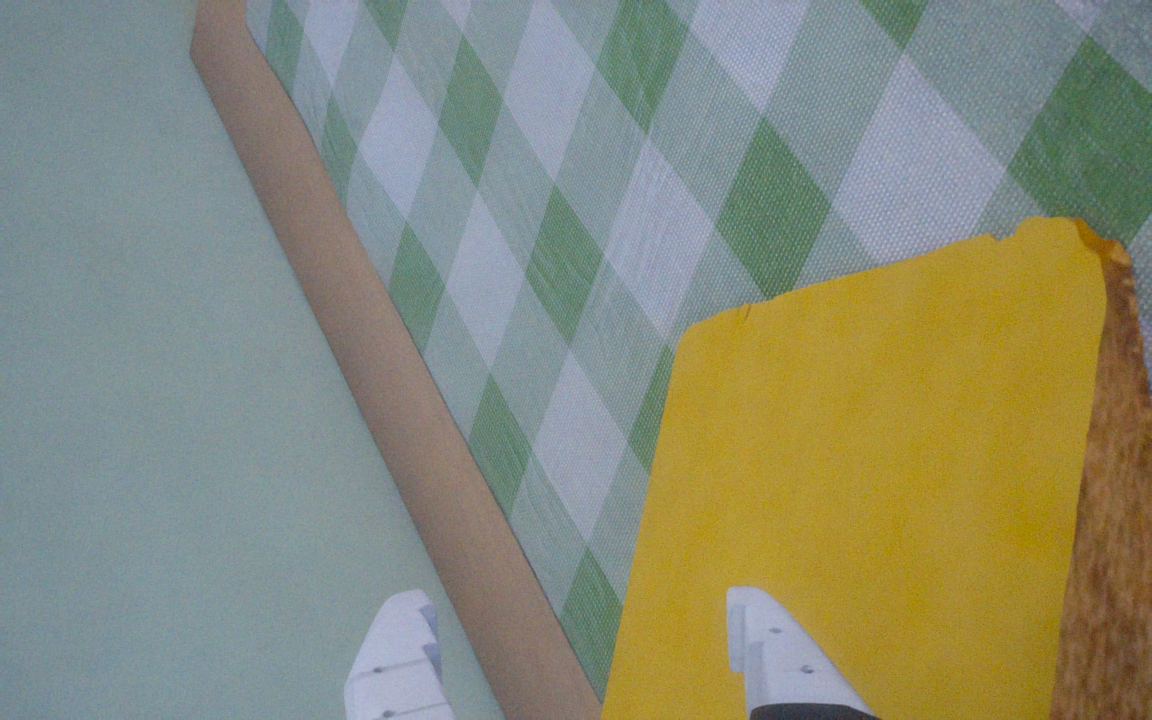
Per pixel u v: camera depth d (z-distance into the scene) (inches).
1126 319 14.13
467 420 24.63
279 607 24.80
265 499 26.24
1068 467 13.77
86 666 23.19
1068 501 13.66
